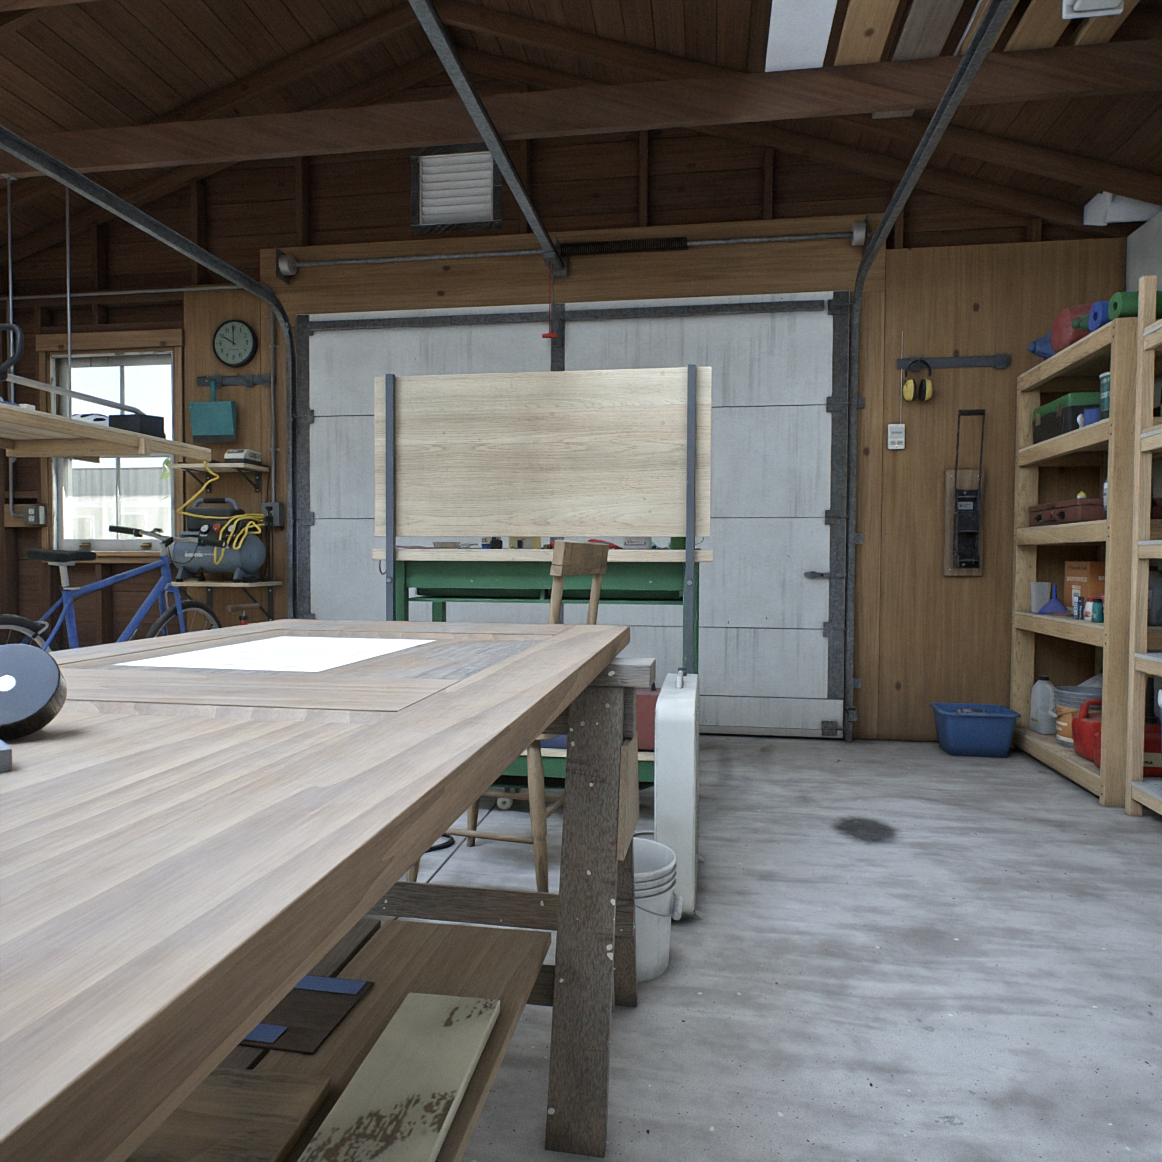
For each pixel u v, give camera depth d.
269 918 0.313
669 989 1.677
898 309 3.937
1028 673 3.818
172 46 3.704
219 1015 0.279
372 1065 0.976
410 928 1.378
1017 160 3.484
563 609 4.186
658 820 1.956
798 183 4.081
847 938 1.907
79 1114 0.217
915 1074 1.404
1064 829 2.689
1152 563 3.526
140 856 0.377
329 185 4.463
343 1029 1.082
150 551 4.564
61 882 0.346
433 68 4.260
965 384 3.900
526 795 2.427
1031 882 2.244
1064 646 3.867
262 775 0.555
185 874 0.355
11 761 0.563
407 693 0.832
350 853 0.382
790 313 3.968
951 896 2.148
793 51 2.639
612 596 2.710
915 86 2.679
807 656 4.004
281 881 0.348
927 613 3.958
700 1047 1.478
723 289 4.062
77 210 4.595
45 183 4.203
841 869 2.331
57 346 4.623
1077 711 3.396
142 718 0.748
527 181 4.222
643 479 2.557
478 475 2.639
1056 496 3.853
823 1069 1.416
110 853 0.380
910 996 1.654
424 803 0.479
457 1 3.840
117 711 0.772
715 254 4.063
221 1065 1.004
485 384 2.626
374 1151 0.835
